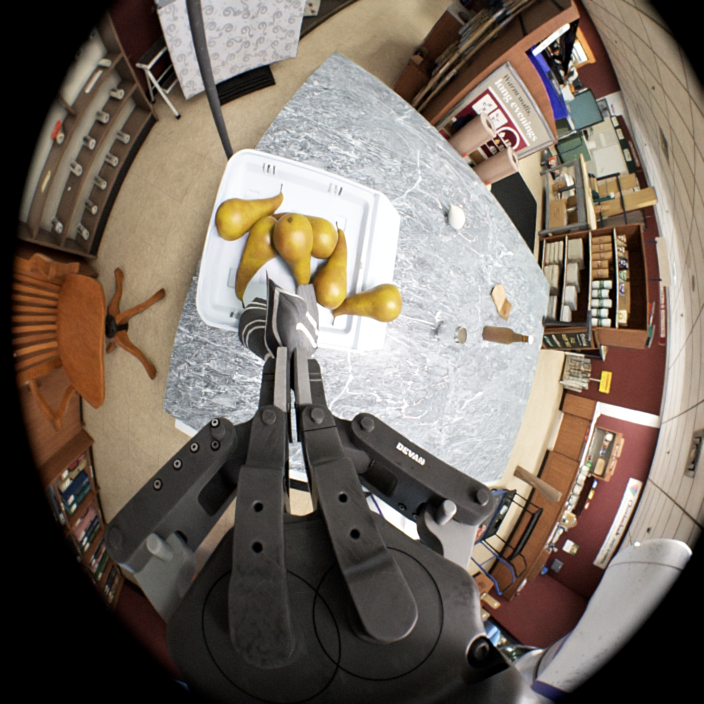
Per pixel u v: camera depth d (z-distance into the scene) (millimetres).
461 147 858
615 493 2211
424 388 791
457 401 877
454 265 845
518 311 1091
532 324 1187
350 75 622
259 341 211
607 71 2278
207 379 468
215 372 480
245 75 924
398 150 721
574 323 1044
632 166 2418
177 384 422
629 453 2325
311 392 86
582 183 2019
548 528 2430
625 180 1616
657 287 1876
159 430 816
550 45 3159
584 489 3079
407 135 738
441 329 783
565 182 2460
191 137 865
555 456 3092
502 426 1072
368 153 669
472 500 53
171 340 899
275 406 69
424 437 802
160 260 849
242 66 815
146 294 805
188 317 443
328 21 1199
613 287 1737
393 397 732
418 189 761
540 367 2777
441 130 985
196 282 453
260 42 731
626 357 2368
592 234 1882
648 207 2101
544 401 2982
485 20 647
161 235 841
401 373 743
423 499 59
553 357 3065
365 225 405
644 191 1276
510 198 2282
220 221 250
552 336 2146
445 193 822
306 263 312
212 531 914
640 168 2209
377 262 413
